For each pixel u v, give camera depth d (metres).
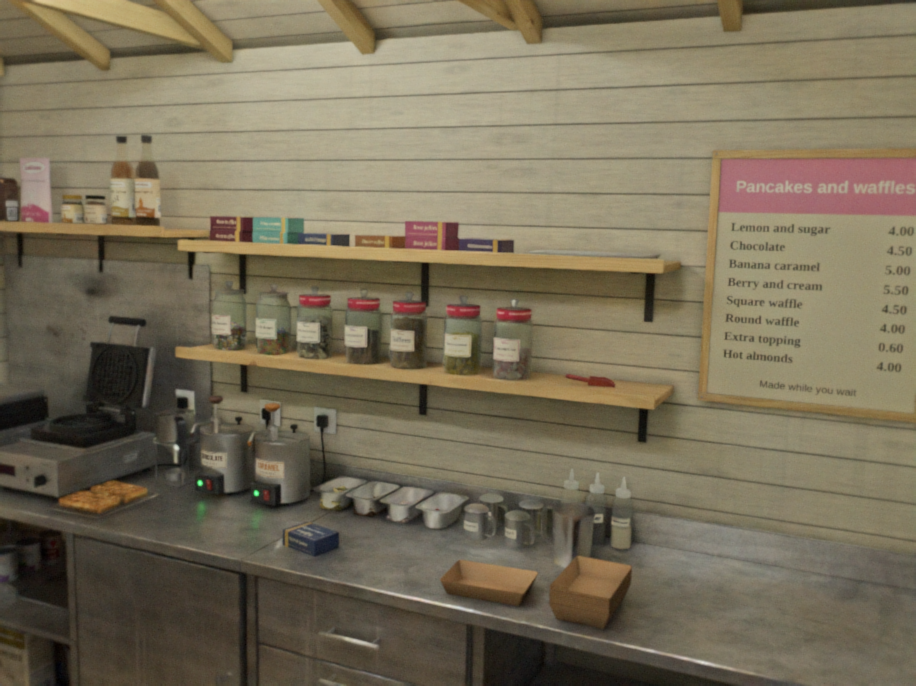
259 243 2.716
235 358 2.780
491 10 2.297
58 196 3.352
